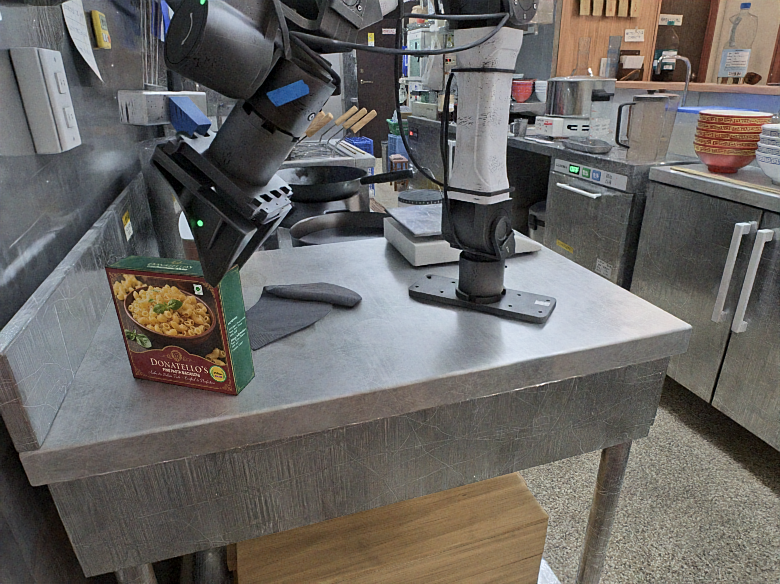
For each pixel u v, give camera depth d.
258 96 0.382
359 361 0.568
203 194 0.406
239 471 0.511
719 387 1.524
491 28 0.536
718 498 1.375
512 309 0.659
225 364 0.496
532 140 2.352
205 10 0.315
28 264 0.557
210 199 0.408
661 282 1.695
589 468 1.499
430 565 0.781
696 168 1.642
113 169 1.010
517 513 0.832
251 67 0.344
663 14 4.185
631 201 1.768
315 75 0.382
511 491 0.877
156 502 0.495
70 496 0.465
